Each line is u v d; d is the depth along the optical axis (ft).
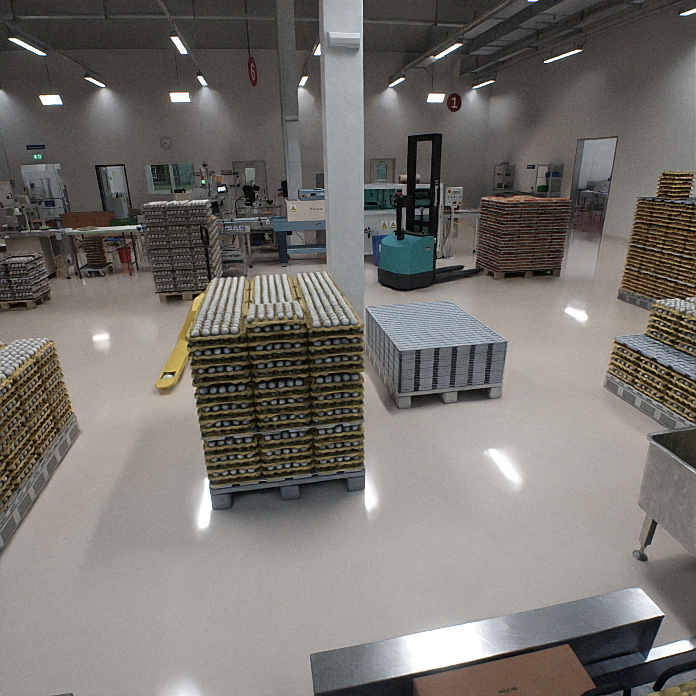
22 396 8.683
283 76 31.700
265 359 7.596
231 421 7.987
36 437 8.986
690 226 17.187
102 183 52.043
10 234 25.666
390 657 4.159
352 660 4.140
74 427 10.738
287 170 34.062
